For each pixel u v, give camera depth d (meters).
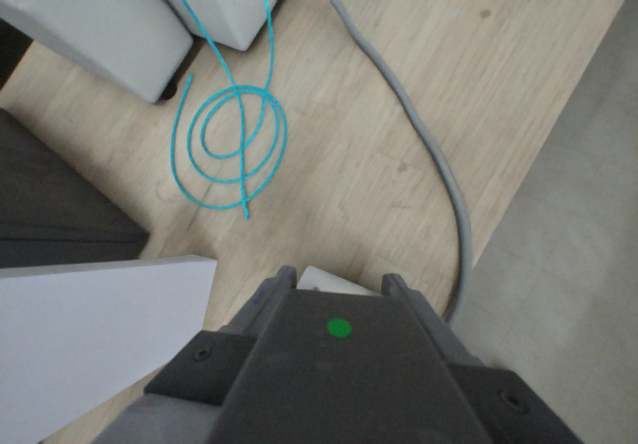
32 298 0.078
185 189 0.207
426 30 0.175
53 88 0.295
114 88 0.262
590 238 0.832
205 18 0.183
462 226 0.138
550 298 0.829
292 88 0.197
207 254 0.188
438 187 0.151
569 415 0.759
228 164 0.199
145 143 0.231
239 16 0.176
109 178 0.235
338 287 0.123
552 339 0.806
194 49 0.239
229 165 0.199
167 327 0.141
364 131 0.172
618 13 0.947
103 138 0.250
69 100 0.280
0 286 0.070
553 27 0.152
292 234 0.172
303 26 0.207
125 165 0.233
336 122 0.180
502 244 0.899
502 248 0.896
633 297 0.773
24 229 0.123
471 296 0.893
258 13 0.189
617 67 0.911
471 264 0.133
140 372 0.126
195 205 0.200
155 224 0.208
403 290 0.104
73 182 0.209
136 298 0.117
